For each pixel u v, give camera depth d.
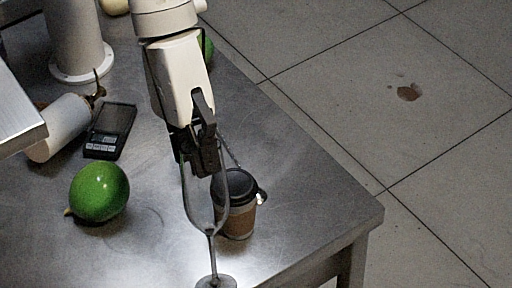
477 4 2.971
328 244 1.217
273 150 1.357
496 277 2.123
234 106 1.437
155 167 1.350
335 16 2.969
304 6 3.024
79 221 1.280
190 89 0.949
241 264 1.201
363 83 2.706
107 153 1.362
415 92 2.657
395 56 2.791
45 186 1.338
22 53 1.590
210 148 0.985
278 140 1.372
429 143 2.494
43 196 1.322
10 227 1.280
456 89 2.654
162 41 0.949
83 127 1.376
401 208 2.325
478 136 2.497
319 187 1.293
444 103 2.612
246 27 2.959
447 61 2.755
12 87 0.812
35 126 0.771
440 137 2.508
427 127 2.543
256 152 1.357
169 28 0.936
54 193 1.325
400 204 2.336
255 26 2.959
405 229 2.270
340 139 2.536
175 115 0.961
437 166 2.425
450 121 2.553
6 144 0.762
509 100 2.599
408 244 2.233
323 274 1.349
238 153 1.358
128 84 1.499
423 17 2.934
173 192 1.309
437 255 2.196
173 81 0.942
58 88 1.507
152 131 1.409
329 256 1.242
